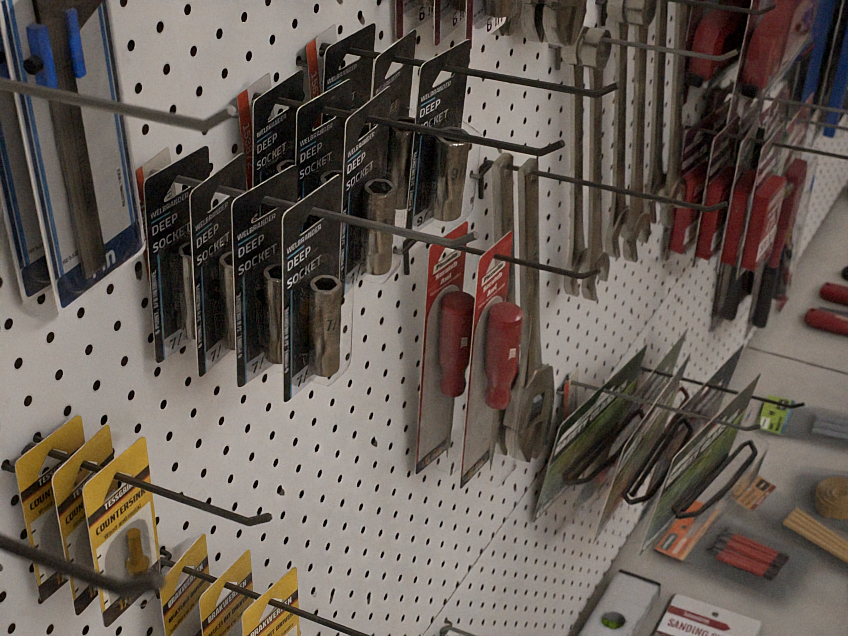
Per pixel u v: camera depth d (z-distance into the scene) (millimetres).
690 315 1948
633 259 1504
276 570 1096
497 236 1245
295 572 909
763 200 1648
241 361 837
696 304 1961
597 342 1631
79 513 787
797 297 2379
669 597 1862
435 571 1378
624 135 1453
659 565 1908
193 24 838
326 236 798
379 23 1025
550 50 1304
